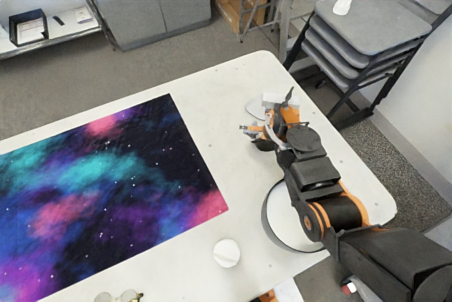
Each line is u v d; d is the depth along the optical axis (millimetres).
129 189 631
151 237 570
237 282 521
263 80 815
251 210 598
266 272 530
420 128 1313
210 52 1971
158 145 695
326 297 1117
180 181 639
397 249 210
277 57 1926
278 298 727
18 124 1647
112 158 677
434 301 168
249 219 587
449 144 1205
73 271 537
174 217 592
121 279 529
